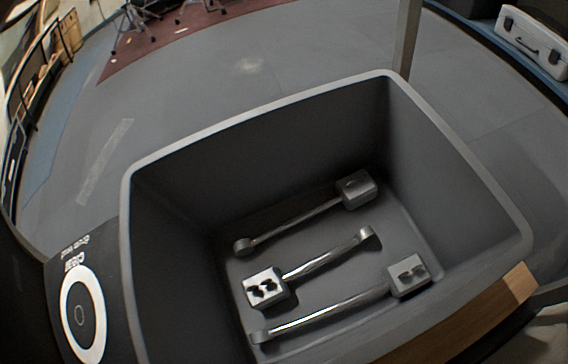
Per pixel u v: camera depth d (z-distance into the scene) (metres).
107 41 1.563
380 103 0.376
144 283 0.202
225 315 0.338
